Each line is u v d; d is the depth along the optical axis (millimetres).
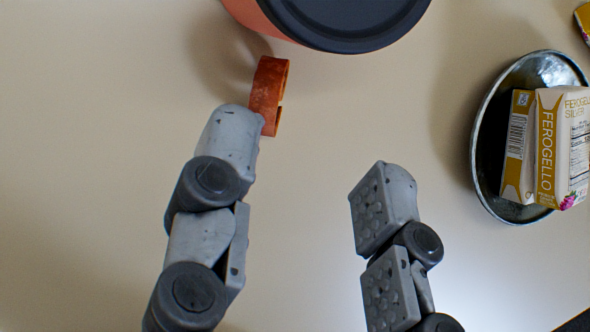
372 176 128
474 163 385
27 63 205
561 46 470
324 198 344
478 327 485
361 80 344
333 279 363
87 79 230
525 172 409
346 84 337
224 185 87
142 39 246
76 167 234
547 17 449
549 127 374
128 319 266
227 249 81
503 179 427
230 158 94
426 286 105
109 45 235
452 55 389
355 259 372
